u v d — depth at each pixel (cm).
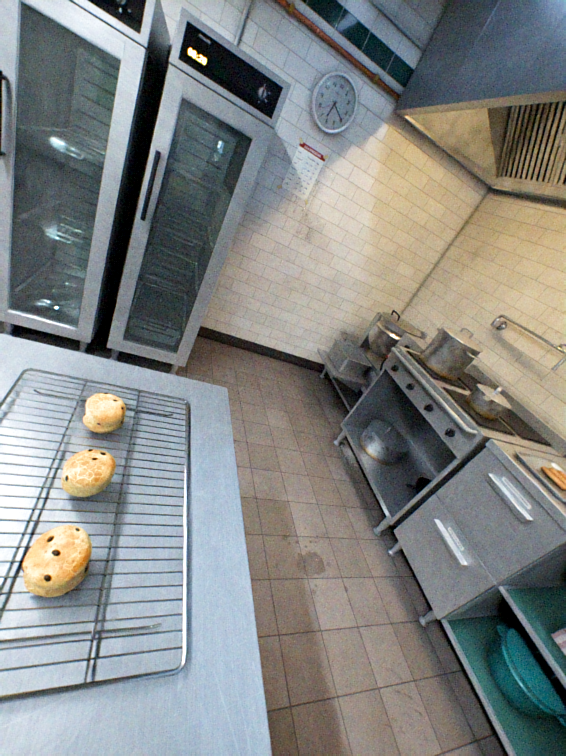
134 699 32.5
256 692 37.2
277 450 210.1
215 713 34.3
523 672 123.4
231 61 129.9
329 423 265.3
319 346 318.5
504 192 246.5
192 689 35.0
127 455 52.8
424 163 238.5
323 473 212.2
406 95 202.1
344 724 111.9
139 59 124.4
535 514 121.6
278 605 133.5
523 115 224.2
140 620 37.7
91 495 44.2
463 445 151.5
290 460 208.0
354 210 248.2
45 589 33.4
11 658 31.1
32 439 47.7
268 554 149.6
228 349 289.1
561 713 117.4
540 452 156.1
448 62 173.5
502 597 141.9
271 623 127.0
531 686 120.5
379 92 207.8
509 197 242.4
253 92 136.9
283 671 116.2
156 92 174.9
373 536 187.5
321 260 266.6
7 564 36.4
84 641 33.1
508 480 132.4
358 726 113.2
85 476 42.3
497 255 239.4
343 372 259.1
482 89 146.8
